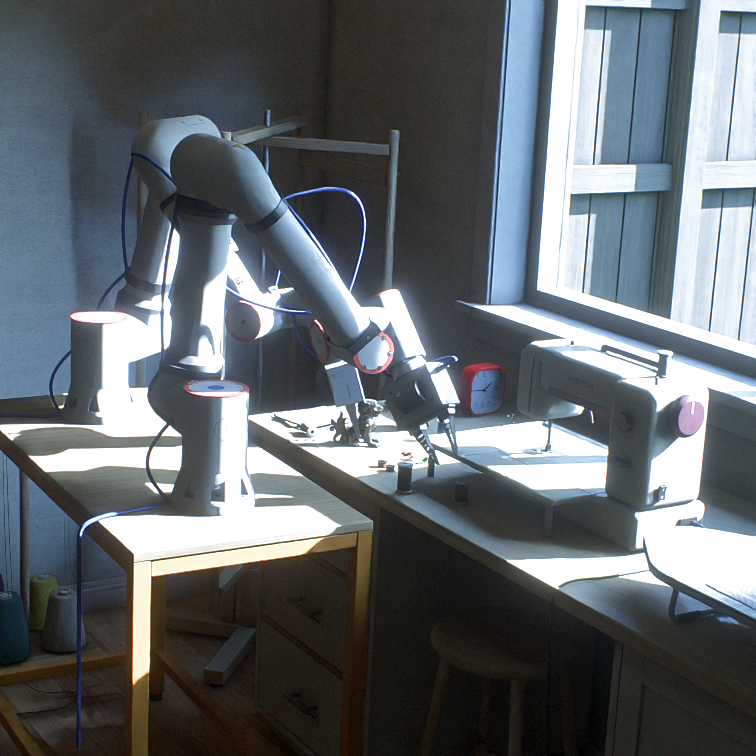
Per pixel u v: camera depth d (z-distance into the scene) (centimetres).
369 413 329.6
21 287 399.3
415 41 393.2
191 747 359.3
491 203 370.9
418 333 404.0
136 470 303.4
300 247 278.6
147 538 268.2
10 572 416.1
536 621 318.0
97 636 415.3
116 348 330.6
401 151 403.0
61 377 410.7
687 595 258.8
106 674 393.6
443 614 325.8
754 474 308.3
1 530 412.0
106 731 364.7
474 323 380.8
